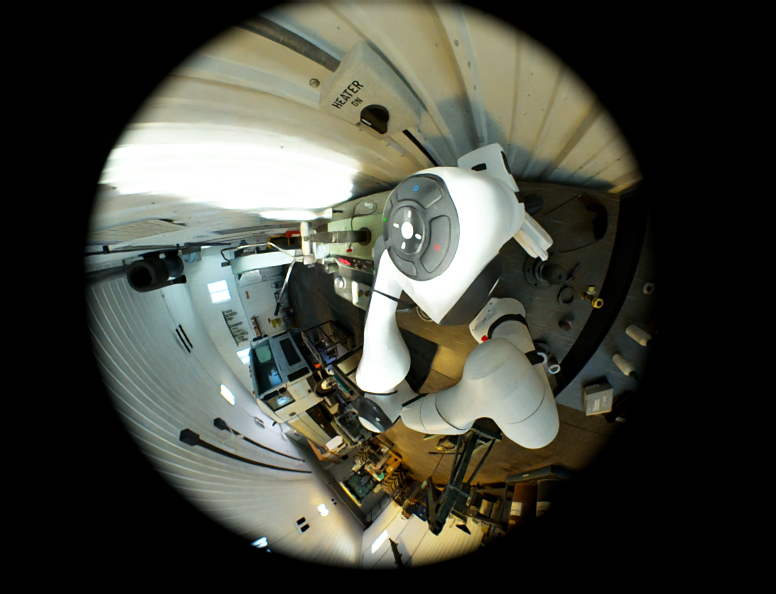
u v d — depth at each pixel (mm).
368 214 660
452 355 1350
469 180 54
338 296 2909
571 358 189
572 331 164
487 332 327
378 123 124
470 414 127
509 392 94
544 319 242
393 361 234
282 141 211
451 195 53
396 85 77
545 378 101
